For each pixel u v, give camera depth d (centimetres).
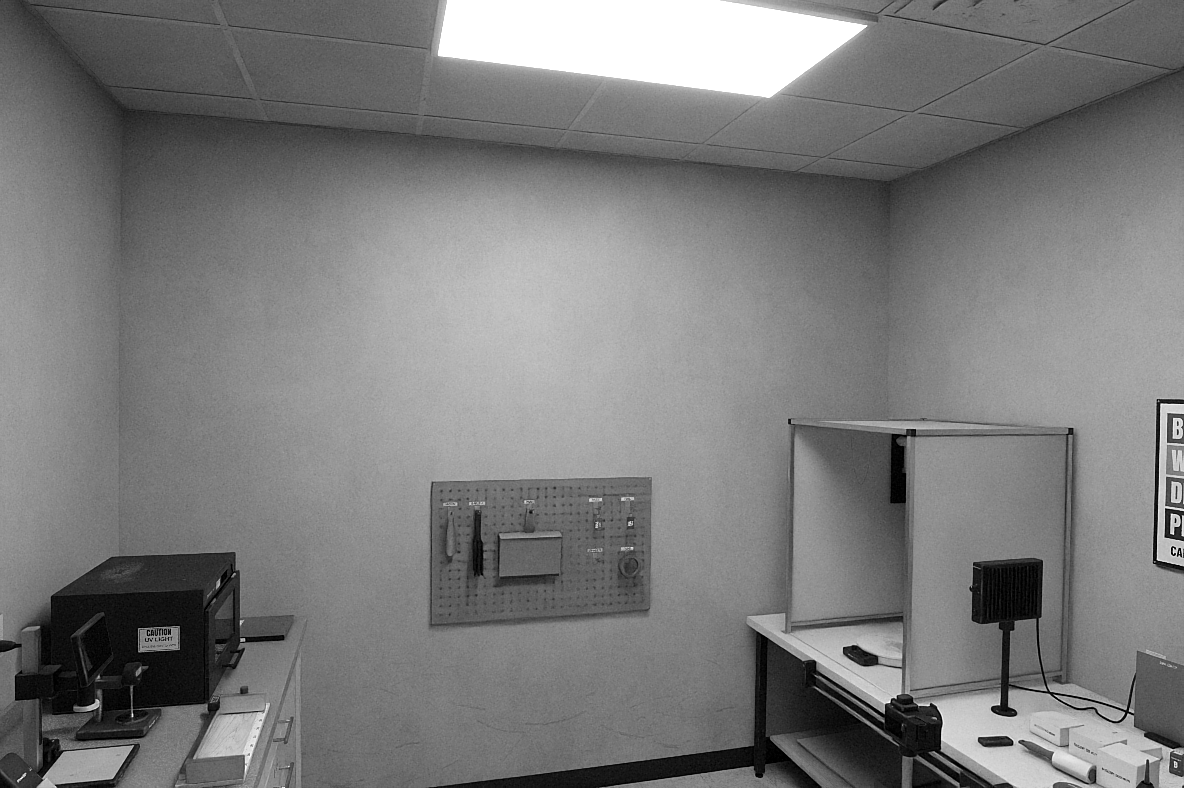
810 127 299.6
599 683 340.1
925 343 352.9
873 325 376.4
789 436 329.6
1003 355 307.6
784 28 212.0
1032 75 244.8
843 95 265.9
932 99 267.8
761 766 349.9
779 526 363.6
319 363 306.5
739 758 359.1
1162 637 241.4
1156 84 244.4
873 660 289.2
